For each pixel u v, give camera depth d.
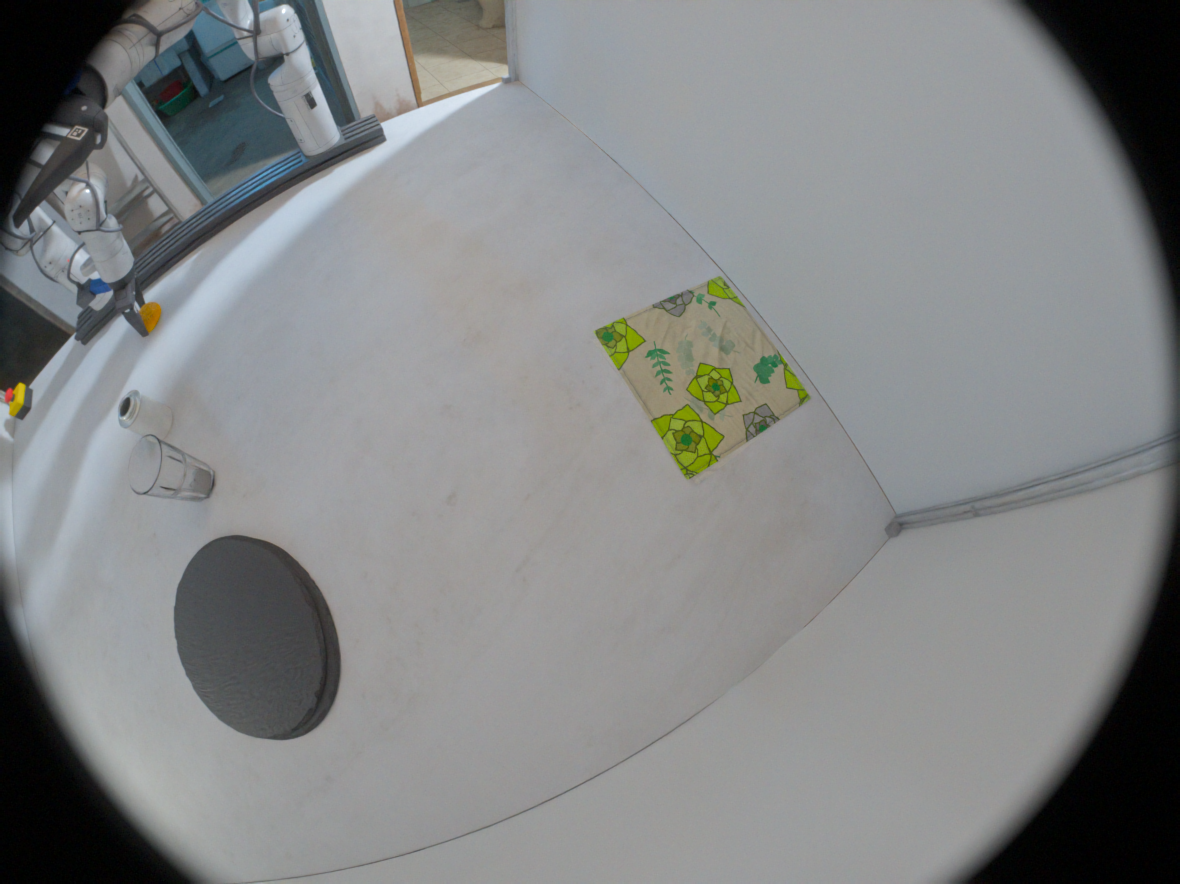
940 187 0.268
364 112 1.717
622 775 0.372
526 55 0.742
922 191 0.288
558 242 0.648
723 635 0.463
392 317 0.586
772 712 0.340
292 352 0.559
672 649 0.456
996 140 0.190
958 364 0.342
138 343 0.549
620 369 0.574
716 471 0.535
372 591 0.457
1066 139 0.130
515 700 0.425
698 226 0.640
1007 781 0.092
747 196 0.510
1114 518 0.155
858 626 0.378
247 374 0.542
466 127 0.758
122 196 1.065
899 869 0.094
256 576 0.428
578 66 0.631
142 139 0.971
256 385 0.537
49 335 0.781
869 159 0.321
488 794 0.377
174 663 0.377
